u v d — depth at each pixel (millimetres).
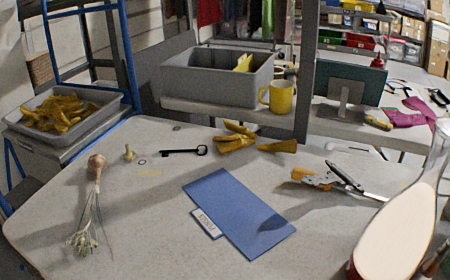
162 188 637
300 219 538
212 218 551
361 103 908
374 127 820
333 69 833
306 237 499
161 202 598
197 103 1011
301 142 810
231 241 504
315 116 893
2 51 889
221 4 3790
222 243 501
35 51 2033
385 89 1061
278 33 3232
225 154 740
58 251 475
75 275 432
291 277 429
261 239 500
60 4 1031
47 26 1010
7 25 871
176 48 1369
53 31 2156
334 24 4037
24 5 1159
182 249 492
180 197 610
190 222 548
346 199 573
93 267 452
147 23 3382
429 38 3338
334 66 821
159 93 1282
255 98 930
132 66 933
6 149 941
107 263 462
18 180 1087
